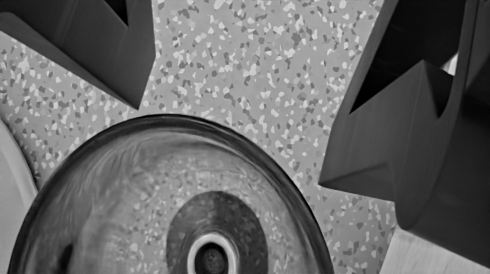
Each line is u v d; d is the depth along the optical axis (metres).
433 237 0.060
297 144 0.313
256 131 0.314
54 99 0.317
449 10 0.095
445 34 0.098
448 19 0.096
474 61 0.054
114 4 0.118
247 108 0.315
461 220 0.058
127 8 0.118
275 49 0.317
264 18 0.318
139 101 0.134
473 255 0.060
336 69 0.315
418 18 0.098
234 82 0.316
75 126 0.316
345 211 0.311
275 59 0.316
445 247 0.062
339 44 0.316
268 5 0.318
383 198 0.108
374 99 0.096
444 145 0.057
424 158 0.062
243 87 0.316
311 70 0.316
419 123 0.068
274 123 0.314
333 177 0.114
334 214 0.311
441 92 0.068
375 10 0.317
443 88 0.069
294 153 0.313
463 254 0.061
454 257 0.209
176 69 0.317
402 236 0.290
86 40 0.105
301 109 0.314
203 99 0.316
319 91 0.315
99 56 0.111
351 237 0.310
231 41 0.317
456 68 0.059
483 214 0.057
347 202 0.311
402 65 0.105
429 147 0.062
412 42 0.101
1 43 0.319
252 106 0.315
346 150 0.108
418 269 0.246
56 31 0.095
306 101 0.315
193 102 0.316
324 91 0.315
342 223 0.310
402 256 0.277
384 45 0.104
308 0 0.318
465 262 0.197
